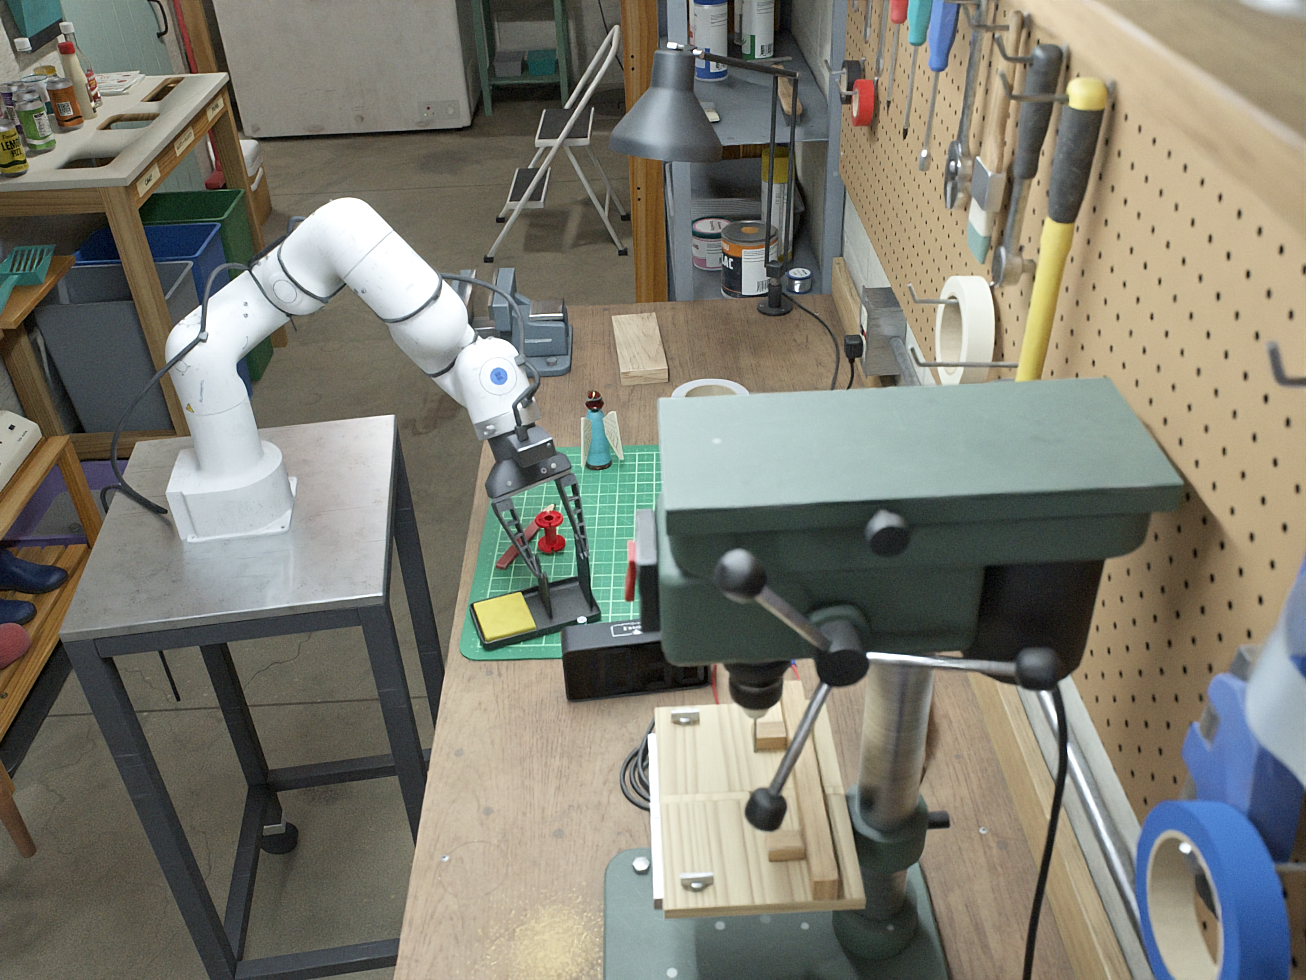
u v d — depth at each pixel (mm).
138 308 2966
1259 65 322
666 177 2634
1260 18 363
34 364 3065
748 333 2000
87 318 3034
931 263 1371
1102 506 691
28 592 2724
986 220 1066
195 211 3687
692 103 1581
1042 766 1104
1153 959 649
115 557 1509
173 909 2156
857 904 842
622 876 1070
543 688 1313
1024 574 750
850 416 758
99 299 3252
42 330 3050
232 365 1449
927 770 1196
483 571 1486
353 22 5503
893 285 1583
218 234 3424
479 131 5836
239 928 1879
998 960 1018
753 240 2165
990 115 1040
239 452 1497
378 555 1492
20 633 2520
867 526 674
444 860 1126
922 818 925
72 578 2769
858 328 1861
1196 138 322
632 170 2825
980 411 757
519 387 1337
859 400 774
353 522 1554
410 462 3369
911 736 857
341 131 5791
